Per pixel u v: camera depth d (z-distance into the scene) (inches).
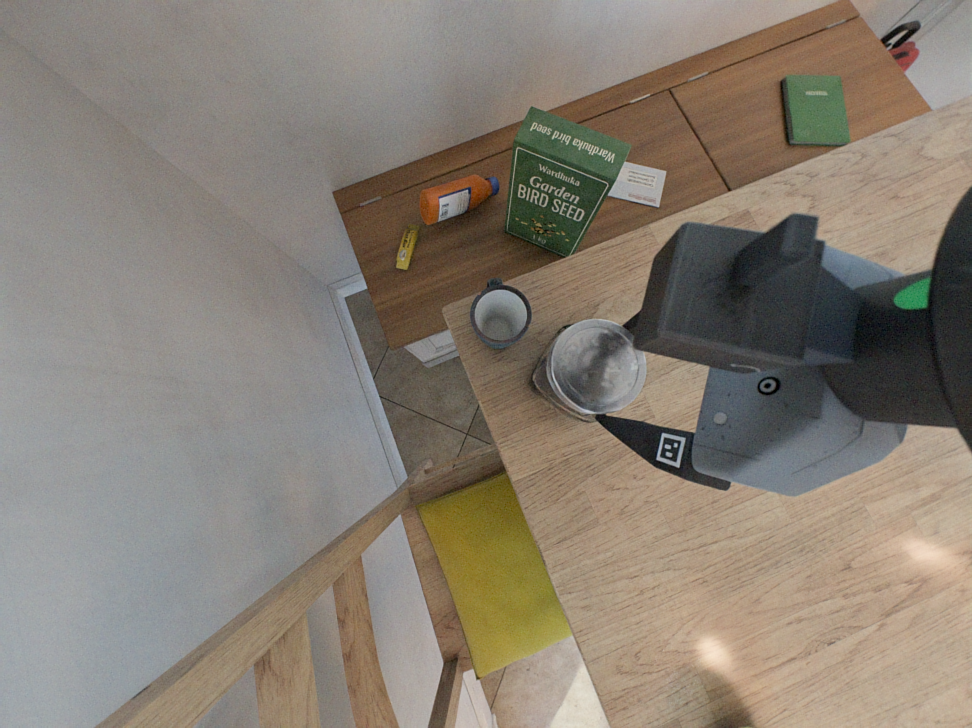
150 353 14.47
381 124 24.34
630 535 12.31
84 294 12.75
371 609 23.17
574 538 12.33
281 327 26.53
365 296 45.76
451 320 13.83
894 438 3.86
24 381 10.04
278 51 17.99
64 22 14.20
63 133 14.58
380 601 24.73
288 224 29.89
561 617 19.41
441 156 28.58
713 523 12.33
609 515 12.44
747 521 12.32
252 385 20.26
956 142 14.77
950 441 12.65
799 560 12.07
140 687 9.86
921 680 11.37
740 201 14.49
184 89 17.93
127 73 16.46
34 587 8.62
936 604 11.75
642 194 27.47
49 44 14.61
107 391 12.18
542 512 12.51
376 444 36.81
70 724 8.31
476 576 19.79
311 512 20.95
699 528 12.31
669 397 13.13
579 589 12.04
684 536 12.27
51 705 8.14
